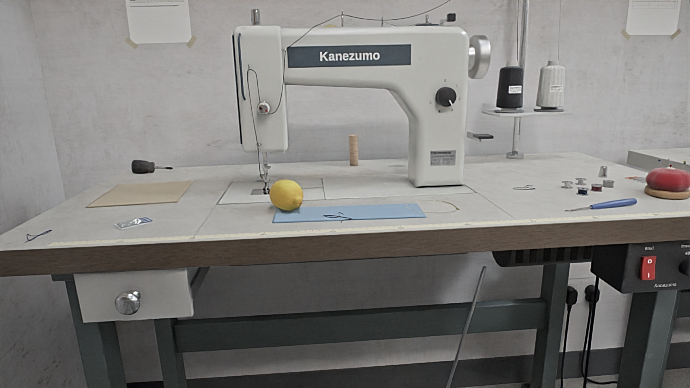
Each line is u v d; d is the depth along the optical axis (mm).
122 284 647
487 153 1243
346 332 1168
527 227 661
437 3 1129
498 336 1402
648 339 834
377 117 1192
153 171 1084
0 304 915
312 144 1198
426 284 1334
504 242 665
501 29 1158
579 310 1401
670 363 1480
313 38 781
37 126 1071
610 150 1269
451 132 844
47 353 1069
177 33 1098
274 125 811
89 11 1070
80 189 1180
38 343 1036
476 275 1339
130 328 1296
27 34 1044
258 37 770
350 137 1083
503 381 1443
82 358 750
